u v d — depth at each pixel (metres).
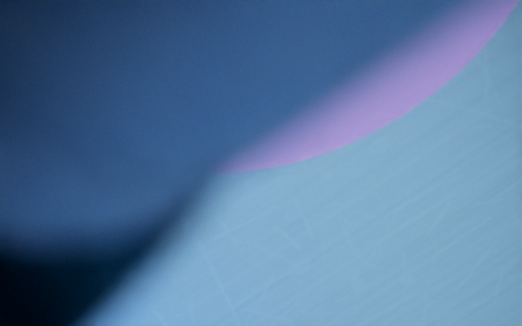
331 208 0.253
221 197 0.241
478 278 0.283
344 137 0.169
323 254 0.261
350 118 0.167
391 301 0.277
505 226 0.275
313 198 0.250
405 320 0.283
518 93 0.251
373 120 0.168
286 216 0.250
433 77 0.167
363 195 0.254
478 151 0.257
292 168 0.243
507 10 0.164
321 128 0.166
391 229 0.263
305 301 0.268
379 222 0.260
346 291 0.270
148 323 0.256
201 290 0.255
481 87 0.246
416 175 0.255
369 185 0.253
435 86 0.168
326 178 0.248
